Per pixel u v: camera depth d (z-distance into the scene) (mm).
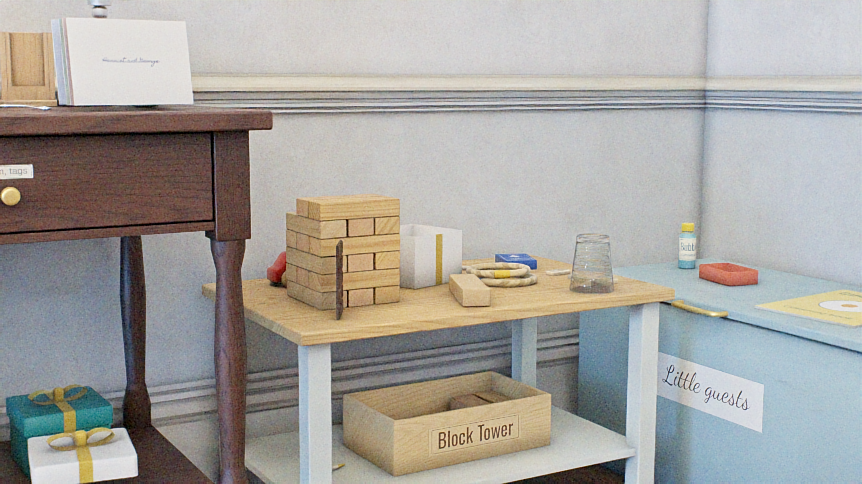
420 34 2314
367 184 2295
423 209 2368
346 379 2305
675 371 2233
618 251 2649
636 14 2589
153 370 2117
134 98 1463
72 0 1962
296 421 2249
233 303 1532
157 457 1855
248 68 2137
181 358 2142
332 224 1851
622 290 2048
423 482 1925
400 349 2382
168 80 1491
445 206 2395
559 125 2518
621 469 2404
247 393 2200
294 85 2153
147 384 2114
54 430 1759
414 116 2330
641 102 2604
